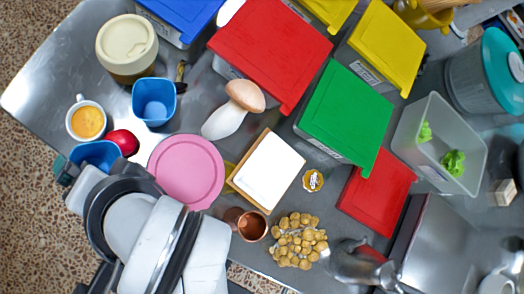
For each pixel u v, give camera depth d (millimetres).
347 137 567
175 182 445
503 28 2576
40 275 983
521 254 928
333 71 581
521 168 900
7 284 904
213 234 148
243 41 482
